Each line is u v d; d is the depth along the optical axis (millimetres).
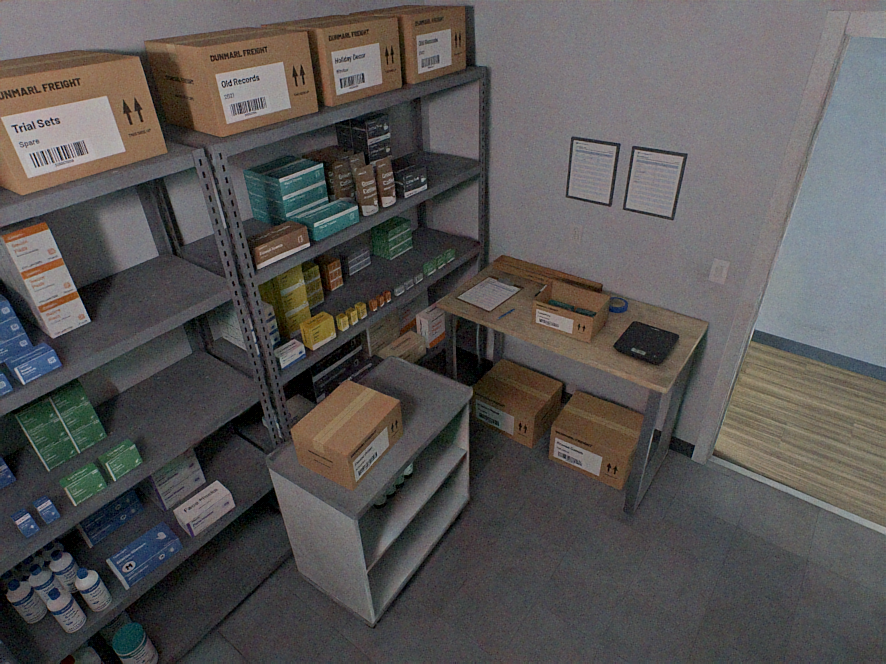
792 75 2064
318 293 2648
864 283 3428
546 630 2365
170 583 2494
